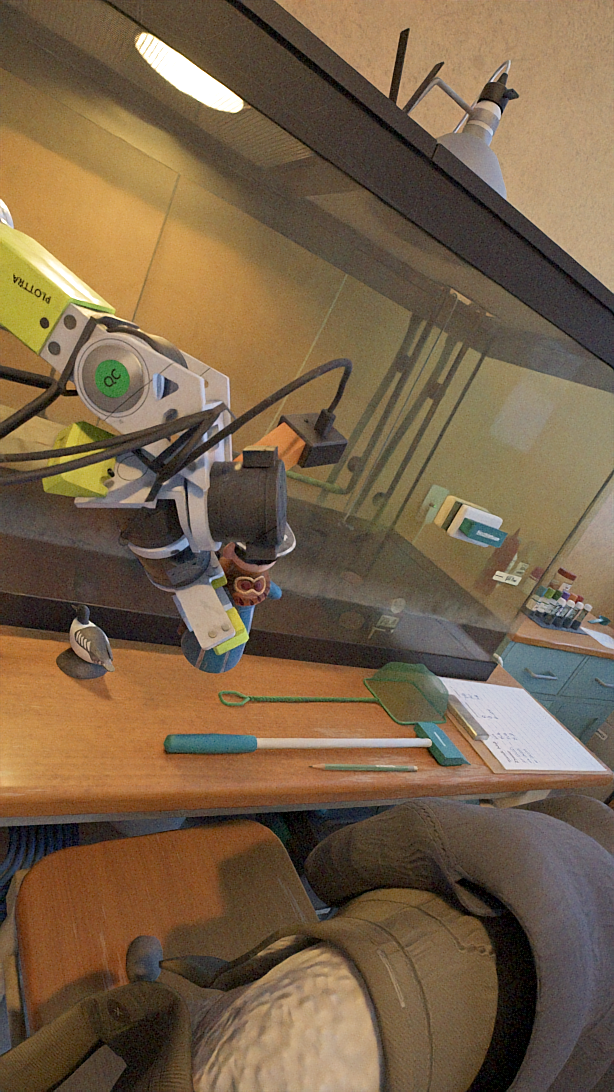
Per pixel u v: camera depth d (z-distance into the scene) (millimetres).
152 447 312
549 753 901
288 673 792
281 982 293
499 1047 299
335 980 282
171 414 376
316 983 282
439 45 985
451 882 328
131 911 702
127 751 535
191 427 288
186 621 424
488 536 803
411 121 510
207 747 565
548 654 1433
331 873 416
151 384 299
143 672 654
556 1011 276
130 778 507
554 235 1268
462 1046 282
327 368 283
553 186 1206
